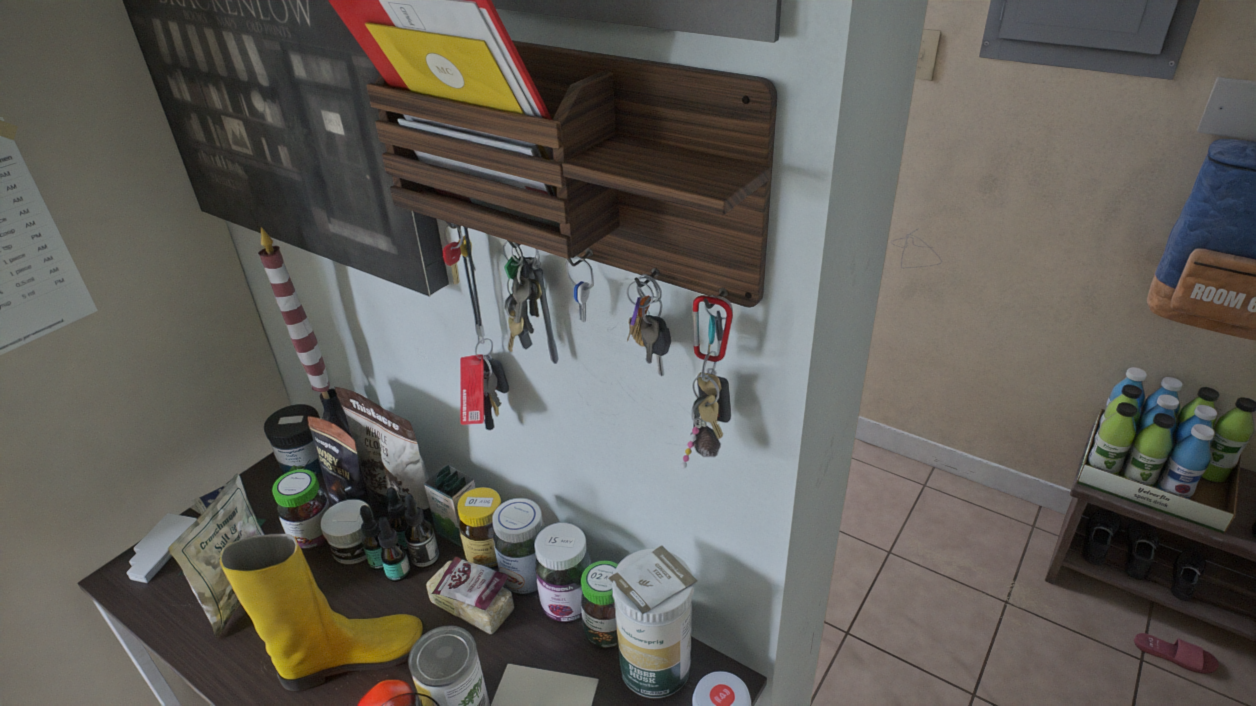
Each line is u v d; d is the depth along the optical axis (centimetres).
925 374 232.0
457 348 105.9
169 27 100.6
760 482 85.3
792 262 69.1
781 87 61.8
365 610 108.6
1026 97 181.2
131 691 136.5
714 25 60.8
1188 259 162.8
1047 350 207.6
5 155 98.7
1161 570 199.6
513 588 108.4
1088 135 177.8
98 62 104.1
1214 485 188.3
